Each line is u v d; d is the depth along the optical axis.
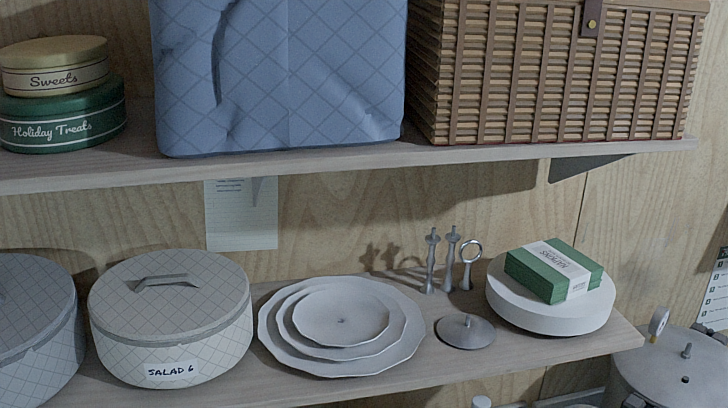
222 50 0.621
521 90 0.706
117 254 0.986
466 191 1.096
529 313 0.924
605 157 0.923
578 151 0.755
